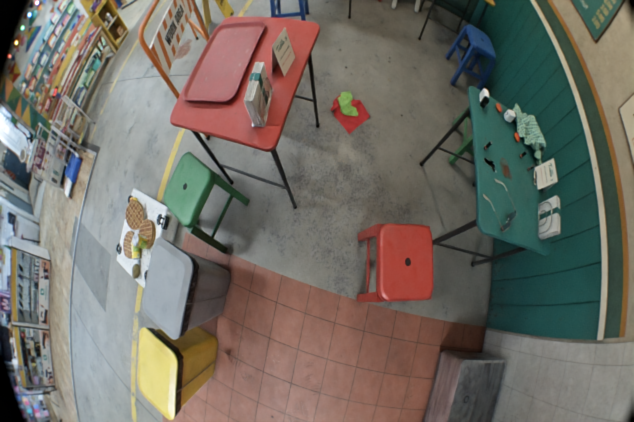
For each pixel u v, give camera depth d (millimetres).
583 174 511
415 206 1423
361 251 1358
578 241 528
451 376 973
